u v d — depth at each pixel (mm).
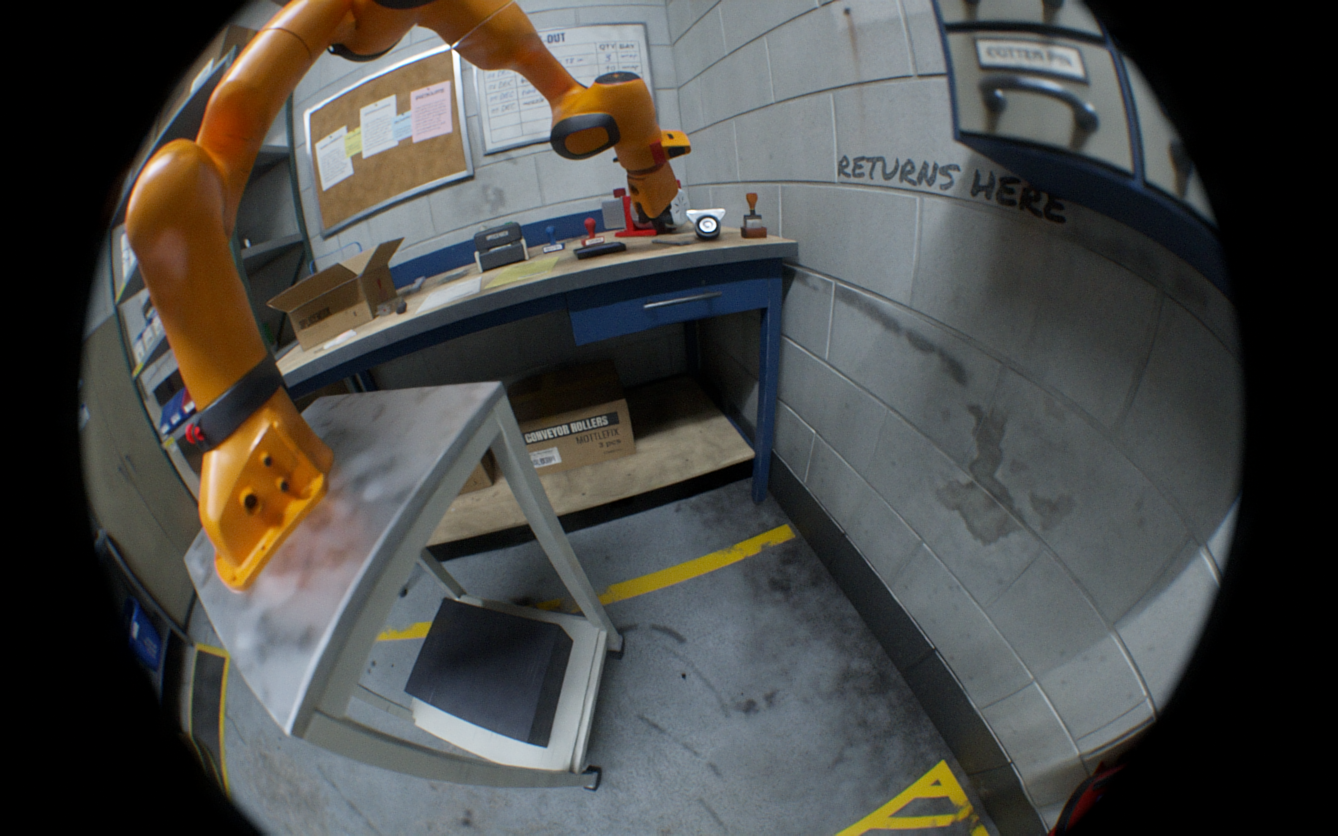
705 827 411
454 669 521
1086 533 223
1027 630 302
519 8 241
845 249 618
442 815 360
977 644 412
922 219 421
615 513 1273
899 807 324
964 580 465
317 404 427
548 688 530
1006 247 297
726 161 910
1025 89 62
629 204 921
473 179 975
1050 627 255
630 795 497
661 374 1624
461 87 755
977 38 76
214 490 132
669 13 780
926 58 247
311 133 582
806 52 446
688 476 1103
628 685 756
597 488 1089
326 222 805
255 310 547
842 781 446
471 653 556
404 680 701
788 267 825
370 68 560
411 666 748
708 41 698
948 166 330
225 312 139
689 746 603
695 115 963
